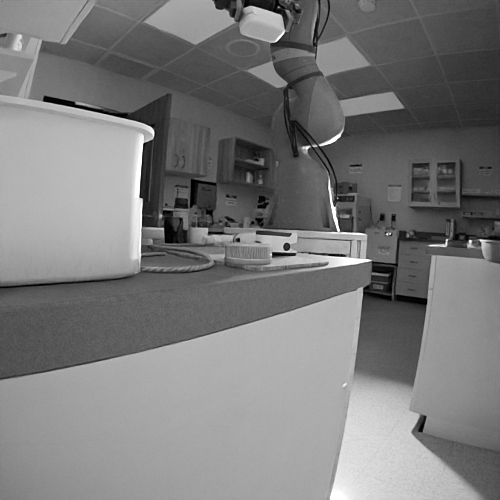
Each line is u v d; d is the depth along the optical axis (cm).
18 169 15.2
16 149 14.9
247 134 457.9
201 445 22.1
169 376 19.7
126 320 17.1
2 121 14.0
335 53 252.9
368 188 495.6
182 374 20.5
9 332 12.0
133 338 17.5
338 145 529.2
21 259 15.8
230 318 23.7
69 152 17.6
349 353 43.1
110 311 16.3
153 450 18.6
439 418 117.8
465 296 114.4
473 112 331.9
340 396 42.1
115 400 16.6
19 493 11.0
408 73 270.8
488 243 88.8
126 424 17.1
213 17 206.4
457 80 263.1
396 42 220.8
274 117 96.3
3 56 59.3
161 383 19.2
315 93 85.6
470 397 109.7
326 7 188.5
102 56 254.2
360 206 455.7
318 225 88.0
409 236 401.7
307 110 87.6
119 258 21.1
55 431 13.5
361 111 390.7
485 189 375.1
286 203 90.7
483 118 342.9
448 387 116.7
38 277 16.7
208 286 21.9
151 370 18.6
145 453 18.1
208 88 346.9
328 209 91.6
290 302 29.8
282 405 30.5
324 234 78.9
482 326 109.0
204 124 394.7
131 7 185.7
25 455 11.9
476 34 181.1
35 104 14.8
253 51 260.4
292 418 32.3
